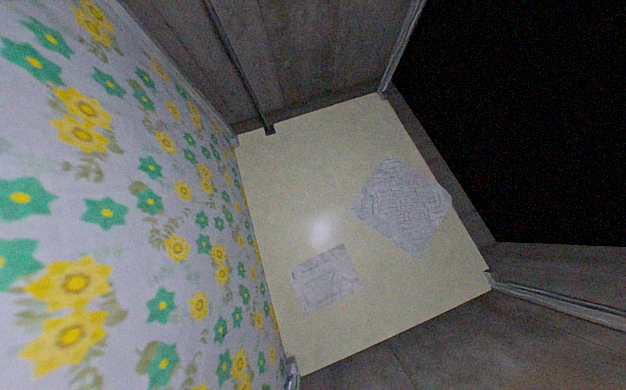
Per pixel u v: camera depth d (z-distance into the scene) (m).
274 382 0.494
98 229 0.222
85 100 0.260
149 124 0.374
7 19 0.199
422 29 1.410
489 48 1.043
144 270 0.260
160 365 0.235
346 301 0.677
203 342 0.315
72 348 0.166
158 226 0.310
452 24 1.188
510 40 0.941
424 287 0.685
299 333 0.648
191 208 0.415
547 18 0.791
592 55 0.711
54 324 0.160
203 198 0.477
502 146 1.161
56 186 0.196
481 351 0.609
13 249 0.152
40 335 0.150
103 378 0.178
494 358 0.568
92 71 0.286
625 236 0.784
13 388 0.128
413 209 0.779
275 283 0.701
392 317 0.657
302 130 0.918
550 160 0.955
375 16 1.344
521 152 1.071
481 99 1.184
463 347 0.652
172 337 0.265
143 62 0.424
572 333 0.541
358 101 0.968
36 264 0.163
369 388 0.638
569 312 0.453
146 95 0.395
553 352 0.513
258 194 0.817
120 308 0.215
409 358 0.698
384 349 0.794
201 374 0.288
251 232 0.730
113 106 0.303
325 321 0.658
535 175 1.042
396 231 0.751
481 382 0.516
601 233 0.856
